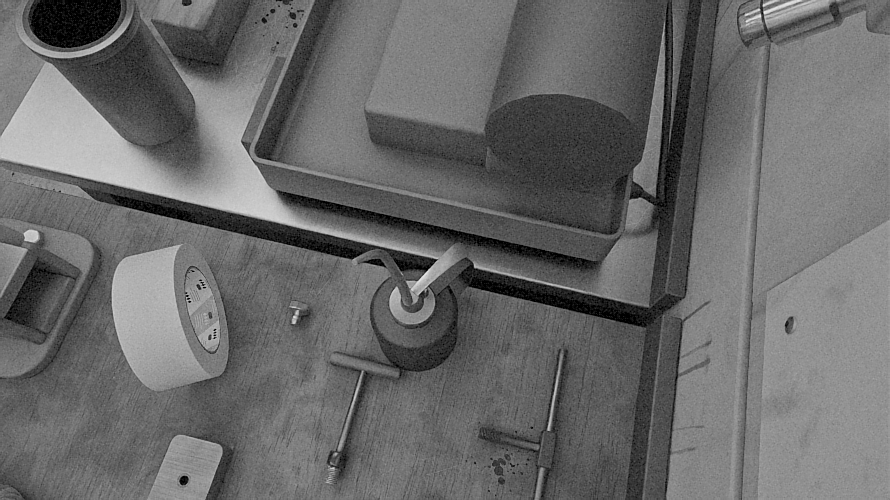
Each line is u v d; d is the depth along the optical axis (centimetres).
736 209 48.4
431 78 58.7
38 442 55.6
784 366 31.5
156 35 72.5
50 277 58.4
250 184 65.2
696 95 63.2
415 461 54.8
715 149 57.1
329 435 55.6
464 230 60.7
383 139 61.7
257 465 54.7
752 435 37.5
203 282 56.5
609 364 58.0
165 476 51.8
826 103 38.0
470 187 61.4
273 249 62.4
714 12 67.2
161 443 55.5
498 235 59.8
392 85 58.4
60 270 57.2
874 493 23.1
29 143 67.1
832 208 34.3
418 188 61.4
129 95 59.3
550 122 43.8
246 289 60.8
